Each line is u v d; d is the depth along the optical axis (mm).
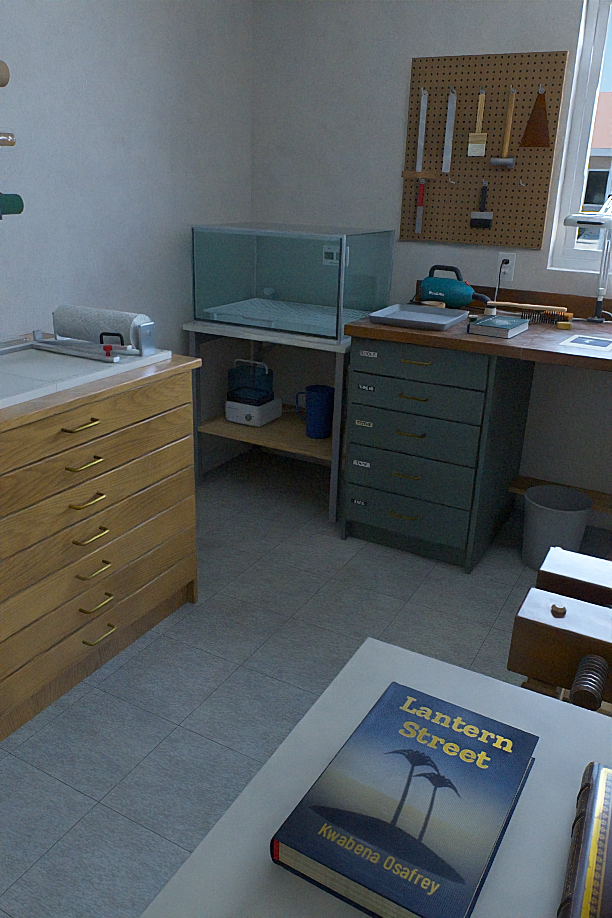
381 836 588
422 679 824
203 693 2080
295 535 3025
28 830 1623
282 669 2193
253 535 3014
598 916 515
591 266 2968
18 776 1769
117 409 1948
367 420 2754
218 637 2337
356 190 3264
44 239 2496
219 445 3724
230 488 3464
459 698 795
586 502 2794
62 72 2421
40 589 1827
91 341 2198
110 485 1983
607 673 913
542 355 2338
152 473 2136
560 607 978
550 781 686
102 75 2574
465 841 585
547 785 681
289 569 2759
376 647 879
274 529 3072
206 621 2419
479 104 2847
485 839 587
